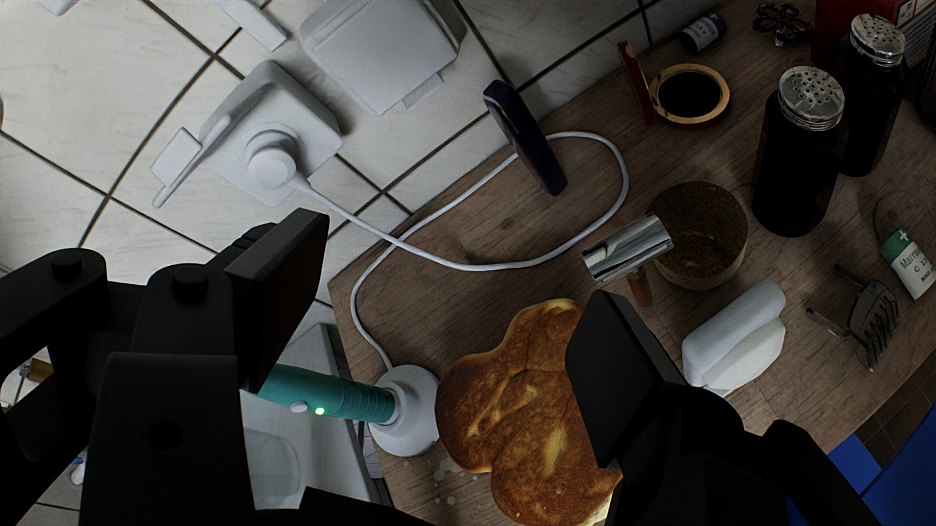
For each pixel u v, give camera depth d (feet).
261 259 0.205
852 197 0.789
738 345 0.591
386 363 1.243
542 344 0.905
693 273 0.863
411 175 1.338
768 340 0.574
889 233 0.710
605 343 0.284
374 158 1.234
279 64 0.899
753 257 0.884
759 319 0.580
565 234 1.154
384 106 0.941
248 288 0.188
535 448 0.806
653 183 1.083
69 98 0.671
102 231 0.968
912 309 0.629
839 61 0.618
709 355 0.600
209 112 0.903
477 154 1.380
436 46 0.873
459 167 1.393
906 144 0.729
